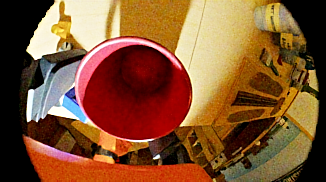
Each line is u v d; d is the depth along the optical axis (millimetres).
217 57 136
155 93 139
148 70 129
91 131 397
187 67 140
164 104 103
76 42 81
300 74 142
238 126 892
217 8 86
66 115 146
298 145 329
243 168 971
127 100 112
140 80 136
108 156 317
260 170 696
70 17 55
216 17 96
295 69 164
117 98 97
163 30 103
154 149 76
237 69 154
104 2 62
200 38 115
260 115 286
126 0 69
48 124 941
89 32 80
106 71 75
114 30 90
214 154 1076
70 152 1389
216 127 1141
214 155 1071
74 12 54
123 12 78
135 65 121
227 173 1242
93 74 52
